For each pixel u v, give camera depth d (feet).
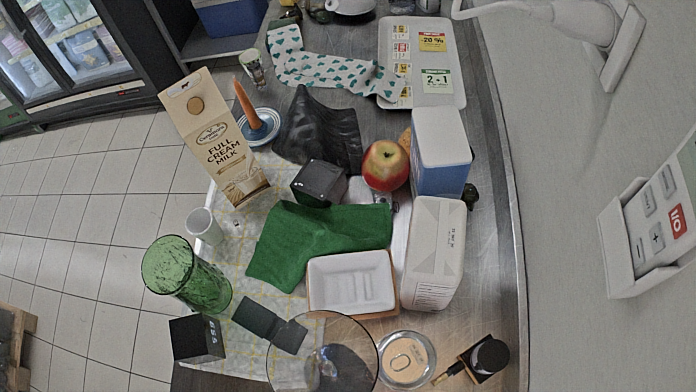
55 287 5.378
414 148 1.682
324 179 1.910
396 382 1.312
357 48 2.617
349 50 2.617
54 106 6.492
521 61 1.521
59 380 4.592
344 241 1.767
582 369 0.892
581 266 0.995
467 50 2.502
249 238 2.026
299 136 2.064
